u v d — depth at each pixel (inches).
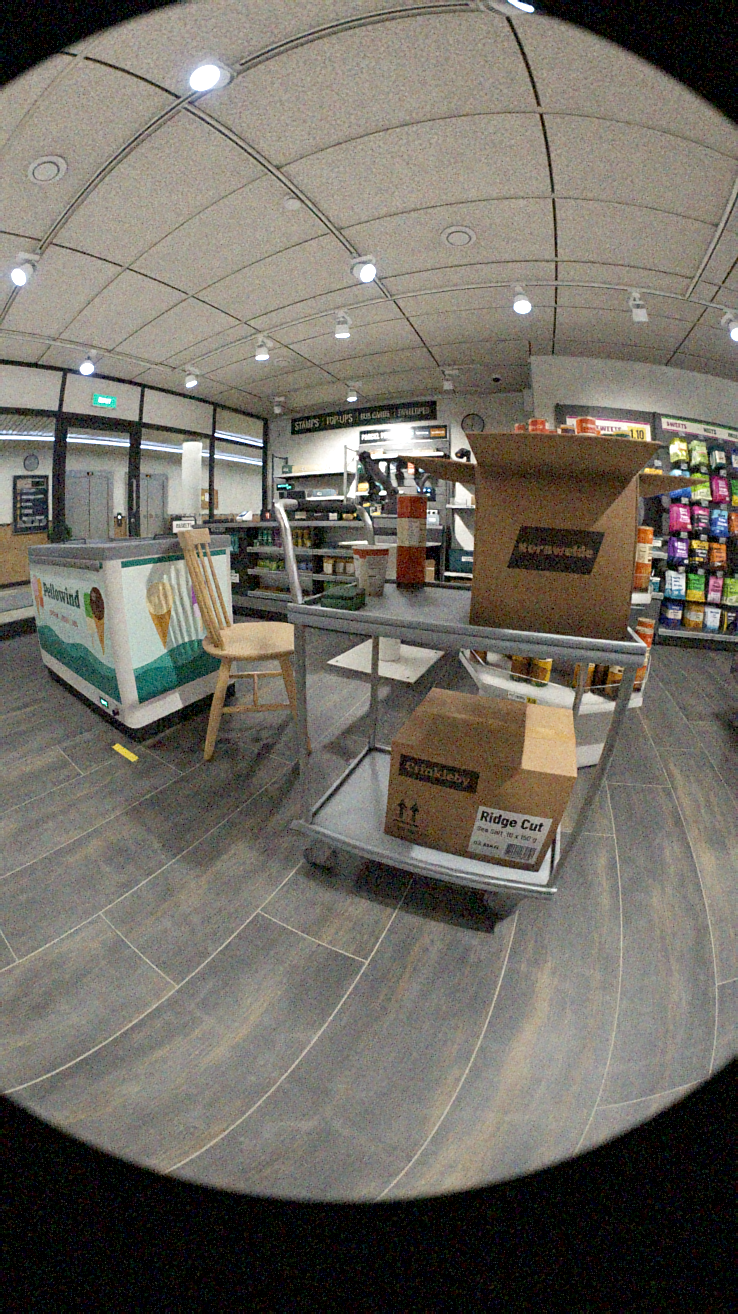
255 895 29.19
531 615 20.98
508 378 140.06
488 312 89.19
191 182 36.58
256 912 27.03
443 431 175.02
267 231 56.60
